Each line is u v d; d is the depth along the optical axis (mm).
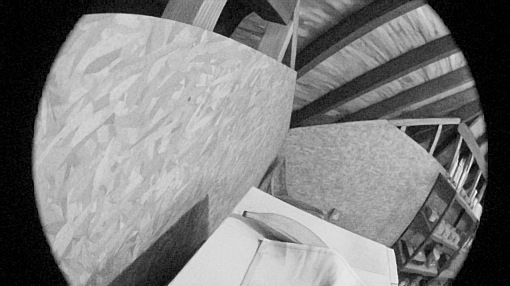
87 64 72
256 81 424
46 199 57
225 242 242
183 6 169
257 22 655
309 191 1588
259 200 347
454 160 1005
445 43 353
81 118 90
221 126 367
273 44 518
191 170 328
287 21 430
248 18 632
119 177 164
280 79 608
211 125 327
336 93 1143
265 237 274
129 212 196
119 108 132
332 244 299
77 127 88
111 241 166
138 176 197
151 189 232
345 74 984
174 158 261
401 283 1243
